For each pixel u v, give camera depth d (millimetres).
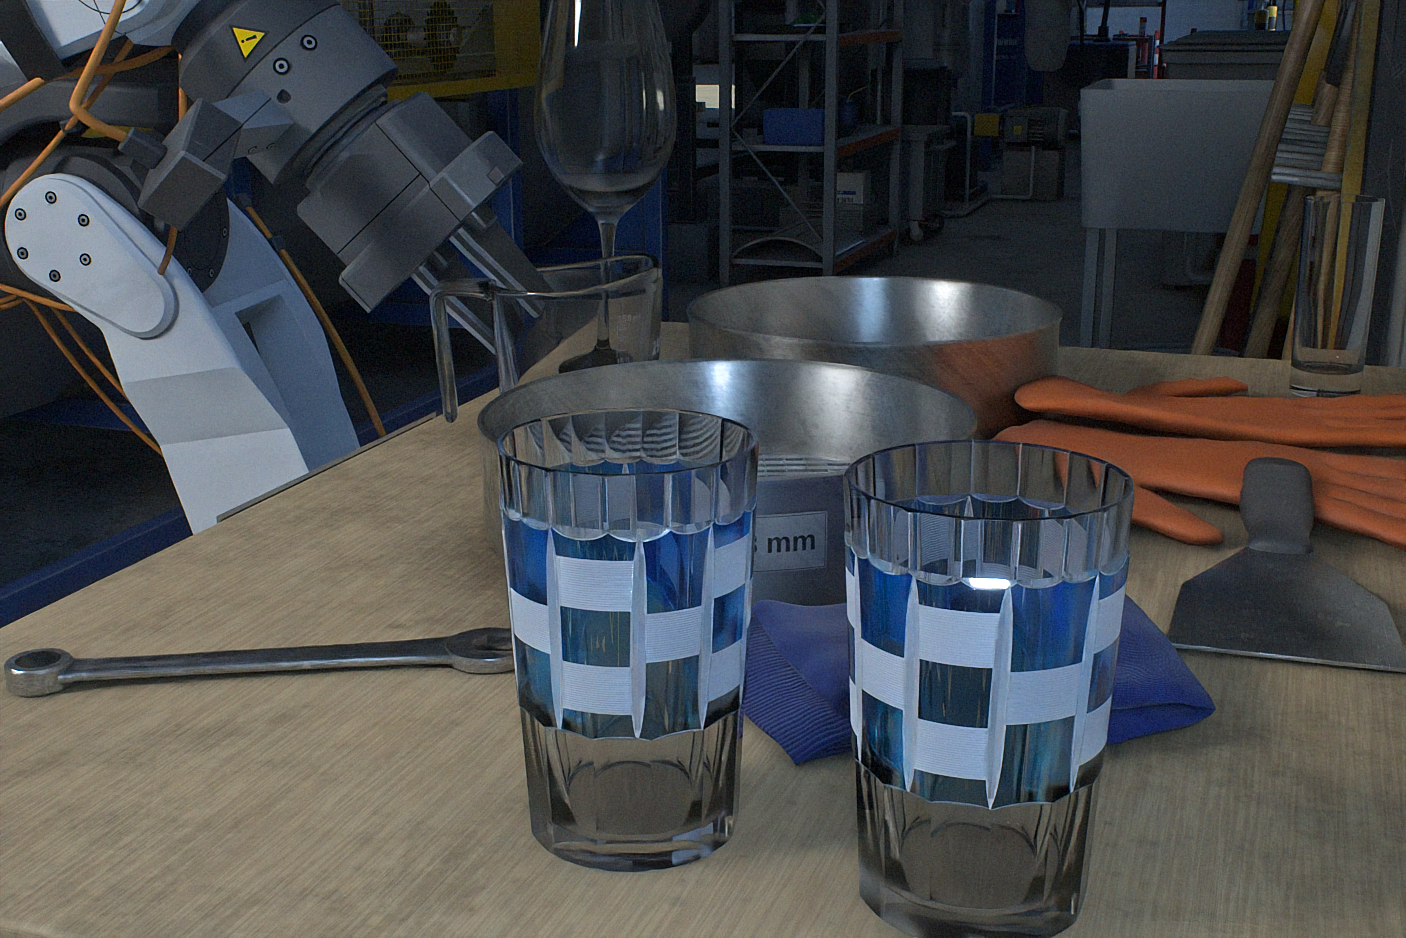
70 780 481
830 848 440
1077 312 5808
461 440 850
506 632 576
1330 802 463
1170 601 617
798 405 773
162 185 728
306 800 468
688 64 7864
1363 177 1451
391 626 598
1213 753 493
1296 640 567
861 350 809
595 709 413
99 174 1195
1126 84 4479
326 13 805
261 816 459
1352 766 484
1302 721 514
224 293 1337
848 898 415
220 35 785
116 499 3704
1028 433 808
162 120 1173
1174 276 6200
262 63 788
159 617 608
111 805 466
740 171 8408
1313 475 734
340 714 524
